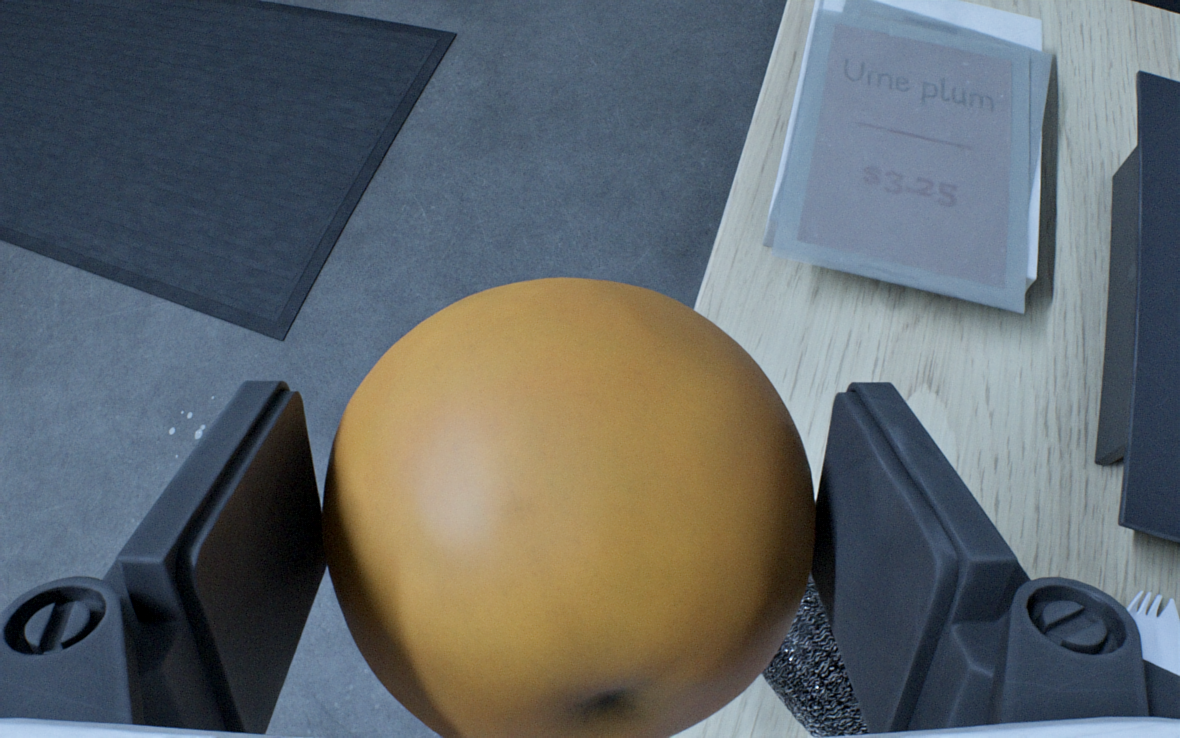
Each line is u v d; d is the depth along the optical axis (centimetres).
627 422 9.0
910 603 8.0
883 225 34.0
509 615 8.5
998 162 34.8
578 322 9.9
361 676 102.0
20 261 134.4
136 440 118.1
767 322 36.1
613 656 8.7
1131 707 5.7
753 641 9.4
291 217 131.1
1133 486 27.8
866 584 9.3
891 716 8.3
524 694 8.9
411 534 8.9
